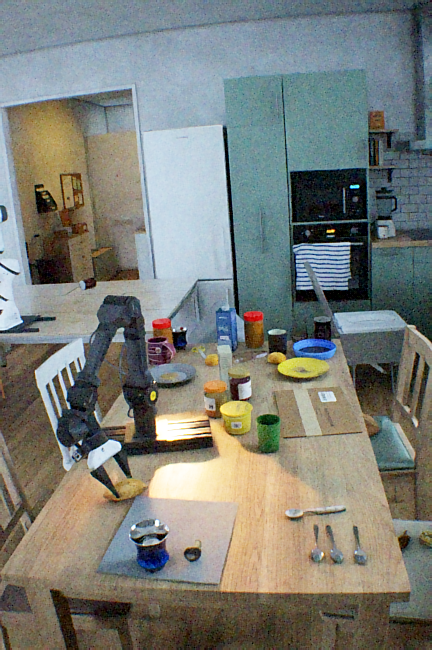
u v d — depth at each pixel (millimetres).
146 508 1261
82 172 7772
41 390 1965
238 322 2666
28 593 1105
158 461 1479
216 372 2090
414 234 4084
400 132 4148
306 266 3454
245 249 4003
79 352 2282
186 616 1790
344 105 3605
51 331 2929
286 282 4033
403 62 3984
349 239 3867
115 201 8106
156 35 4186
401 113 4103
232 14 3862
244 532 1153
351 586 961
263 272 4035
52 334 2908
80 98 7572
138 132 4431
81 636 1718
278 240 3949
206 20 3987
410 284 3903
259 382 1962
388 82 4047
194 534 1154
